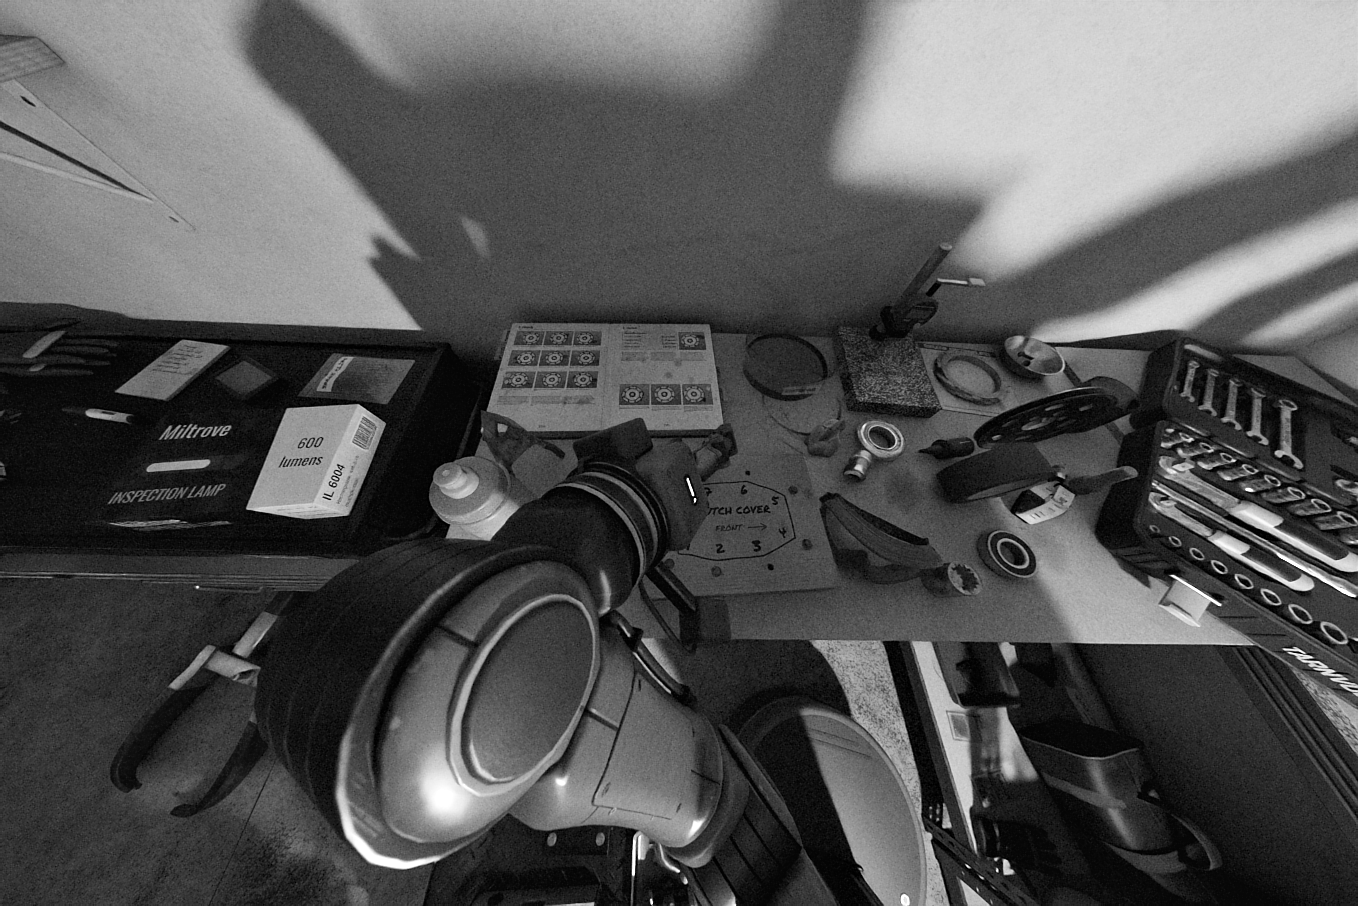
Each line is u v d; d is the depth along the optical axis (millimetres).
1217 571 410
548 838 755
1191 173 426
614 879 737
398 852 55
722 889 202
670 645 1159
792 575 364
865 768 822
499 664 64
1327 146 400
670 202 463
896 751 1042
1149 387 600
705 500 179
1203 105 369
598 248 522
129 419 524
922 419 564
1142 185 438
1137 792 737
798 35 328
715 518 392
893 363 583
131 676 1054
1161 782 868
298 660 66
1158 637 409
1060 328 655
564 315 641
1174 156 410
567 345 586
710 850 183
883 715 1086
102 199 468
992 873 764
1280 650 394
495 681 63
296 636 71
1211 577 401
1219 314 620
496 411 509
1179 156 410
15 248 534
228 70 354
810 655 1162
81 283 590
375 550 496
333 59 346
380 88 365
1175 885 667
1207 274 549
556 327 607
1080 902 794
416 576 72
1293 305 601
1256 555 424
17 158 368
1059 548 461
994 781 872
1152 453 492
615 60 345
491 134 399
